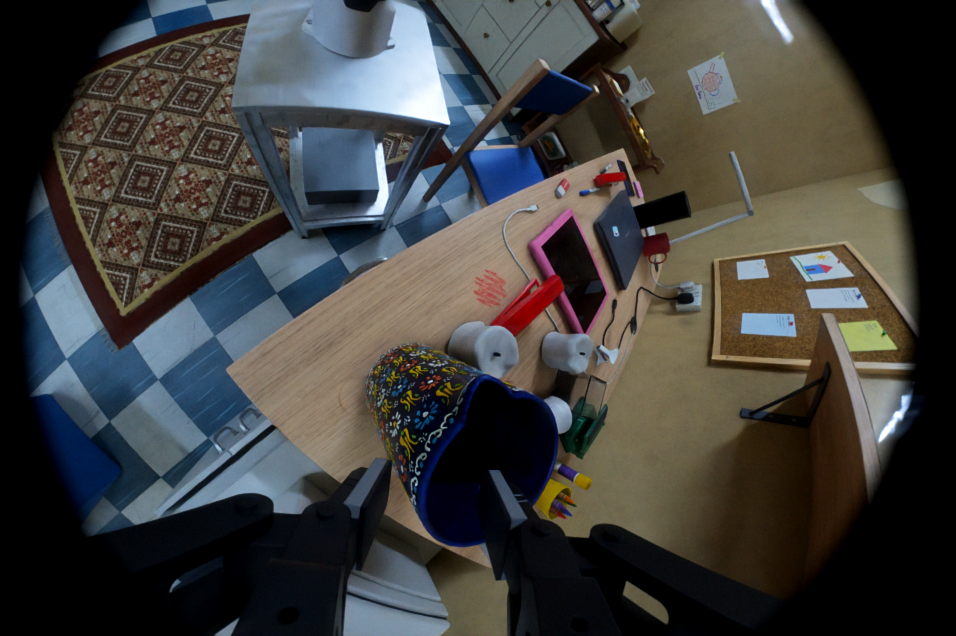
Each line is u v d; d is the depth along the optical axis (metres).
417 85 0.359
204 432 0.543
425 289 0.294
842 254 0.302
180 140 0.498
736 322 0.467
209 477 0.384
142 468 0.378
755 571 0.118
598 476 0.411
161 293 0.495
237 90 0.198
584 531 0.326
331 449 0.218
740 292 0.527
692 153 1.033
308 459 0.296
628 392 0.554
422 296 0.291
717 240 0.828
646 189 1.398
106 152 0.324
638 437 0.432
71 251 0.279
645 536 0.259
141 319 0.448
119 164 0.366
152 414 0.440
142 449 0.394
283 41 0.223
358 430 0.237
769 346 0.351
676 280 0.811
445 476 0.171
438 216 1.130
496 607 0.260
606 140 1.394
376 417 0.175
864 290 0.211
